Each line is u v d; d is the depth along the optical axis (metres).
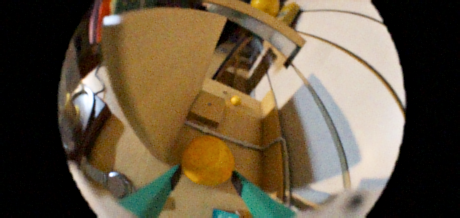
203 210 0.098
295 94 0.199
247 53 1.069
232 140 0.190
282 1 0.515
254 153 0.196
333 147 0.083
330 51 0.120
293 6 0.234
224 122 0.219
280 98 0.251
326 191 0.060
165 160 0.116
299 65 0.211
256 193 0.054
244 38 0.306
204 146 0.118
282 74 0.280
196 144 0.119
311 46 0.177
